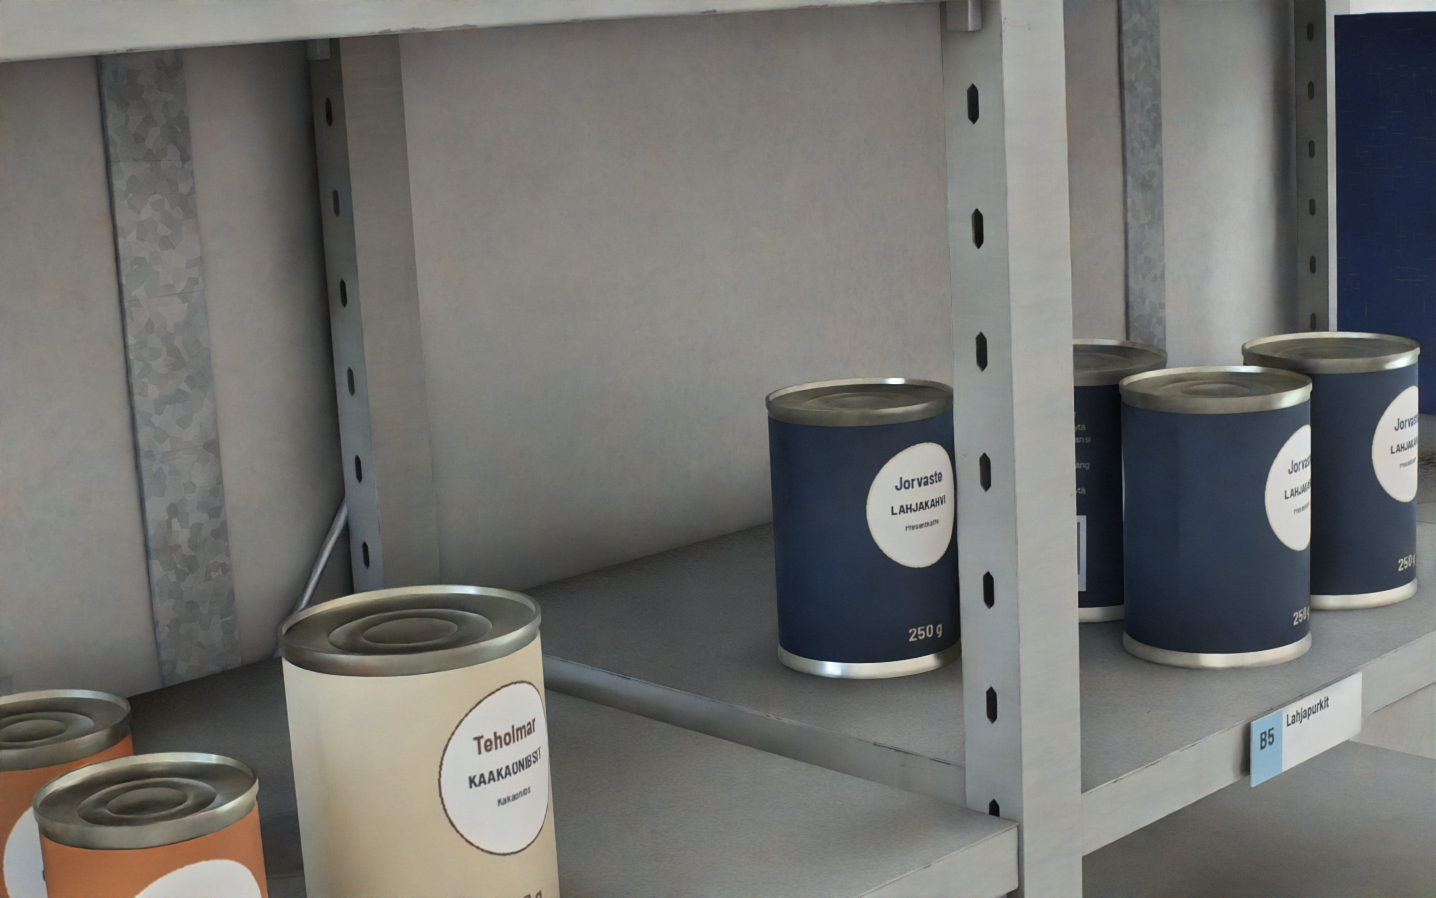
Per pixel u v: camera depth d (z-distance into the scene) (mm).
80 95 1146
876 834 933
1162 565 1132
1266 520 1114
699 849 927
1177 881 1685
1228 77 1852
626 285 1420
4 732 816
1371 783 1861
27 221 1134
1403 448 1213
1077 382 1193
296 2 652
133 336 1180
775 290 1512
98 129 1156
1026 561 916
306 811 822
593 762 1044
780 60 1491
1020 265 892
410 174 1296
